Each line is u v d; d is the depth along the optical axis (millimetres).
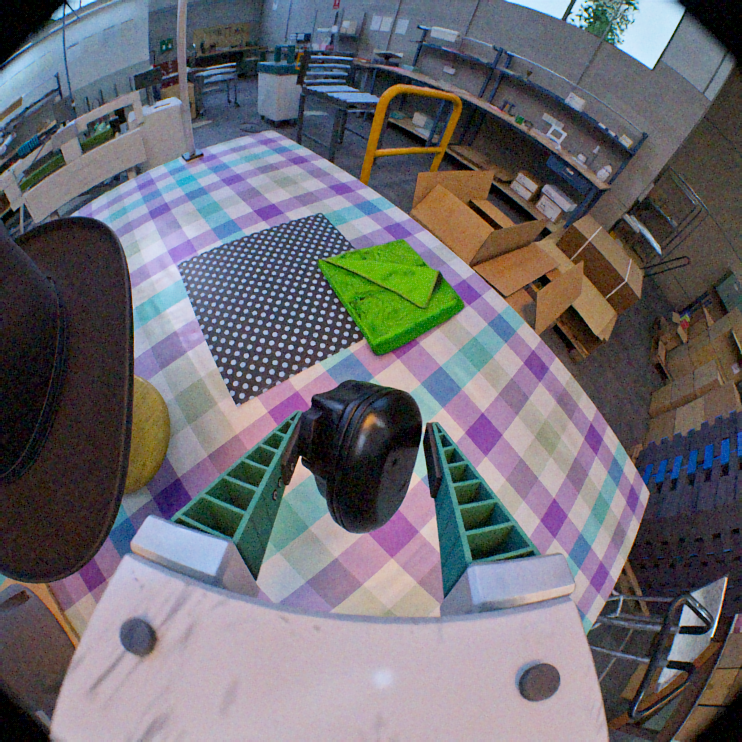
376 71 2242
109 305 149
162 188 517
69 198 941
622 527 399
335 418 99
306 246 501
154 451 292
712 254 2099
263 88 2074
